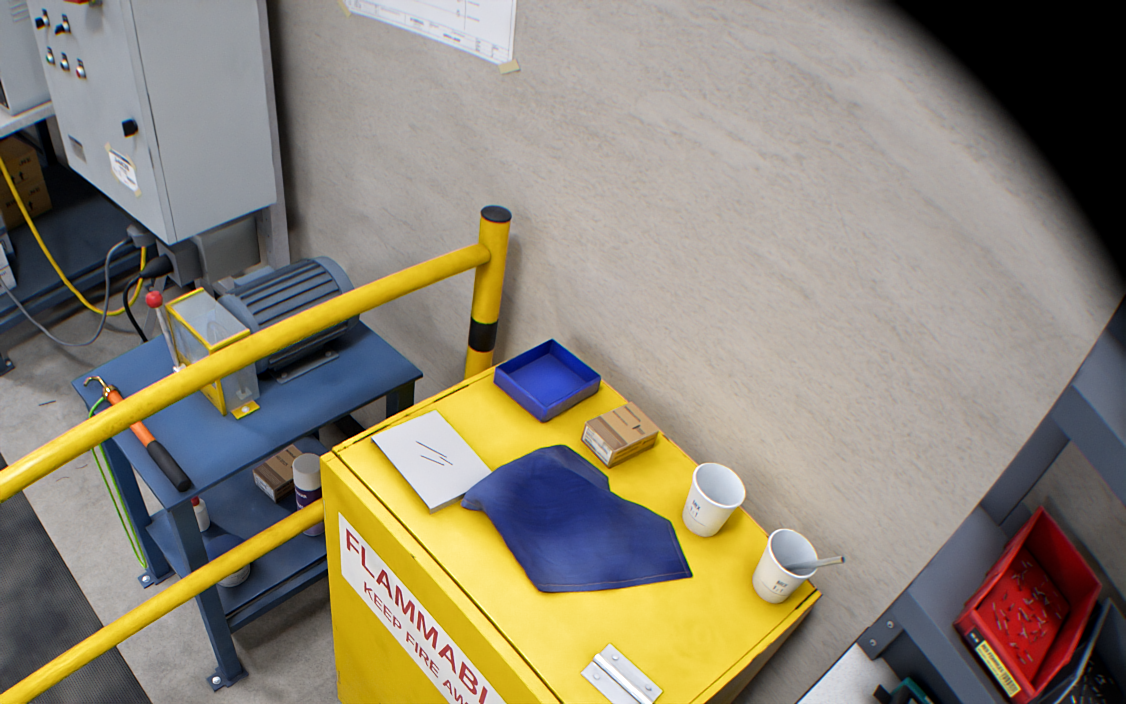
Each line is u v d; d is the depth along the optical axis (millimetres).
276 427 1390
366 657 1486
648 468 1095
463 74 991
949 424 697
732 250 838
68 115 1488
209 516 1903
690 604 1001
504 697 1044
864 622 1008
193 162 1351
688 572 1020
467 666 1094
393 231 1458
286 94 1397
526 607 1007
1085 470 539
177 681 1978
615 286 1072
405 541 1056
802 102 587
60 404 2397
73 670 1380
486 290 1216
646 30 678
